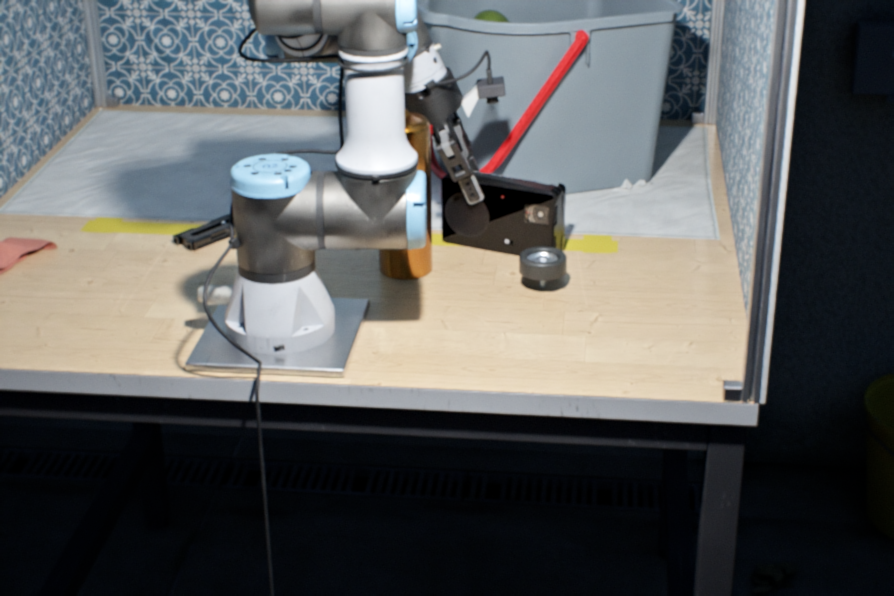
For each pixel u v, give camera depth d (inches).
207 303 67.20
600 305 70.74
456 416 64.49
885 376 112.49
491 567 107.24
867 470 111.20
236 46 96.49
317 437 123.95
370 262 75.52
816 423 117.61
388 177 62.66
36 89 88.54
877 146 107.12
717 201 82.58
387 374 64.70
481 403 63.61
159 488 110.26
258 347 65.49
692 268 74.49
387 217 63.46
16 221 80.88
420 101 72.82
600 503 118.57
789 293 112.95
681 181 85.32
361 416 65.04
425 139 70.92
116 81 98.51
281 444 122.97
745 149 73.13
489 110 81.07
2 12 83.23
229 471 121.22
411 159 63.41
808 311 113.43
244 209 63.64
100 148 91.29
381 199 63.08
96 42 96.64
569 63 78.98
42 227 80.08
